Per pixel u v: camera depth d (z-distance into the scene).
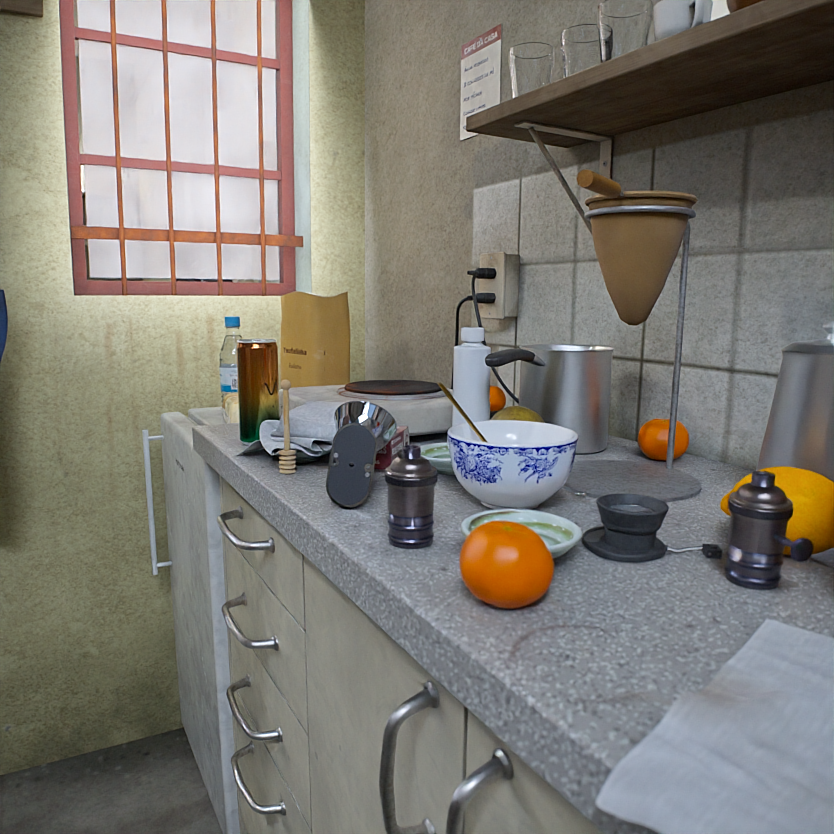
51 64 1.337
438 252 1.436
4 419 1.402
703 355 0.882
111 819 1.386
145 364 1.527
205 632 1.248
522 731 0.351
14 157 1.333
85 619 1.548
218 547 1.154
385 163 1.612
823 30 0.571
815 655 0.382
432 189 1.436
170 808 1.425
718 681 0.356
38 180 1.361
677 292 0.910
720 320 0.855
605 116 0.876
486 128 0.951
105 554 1.549
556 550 0.497
